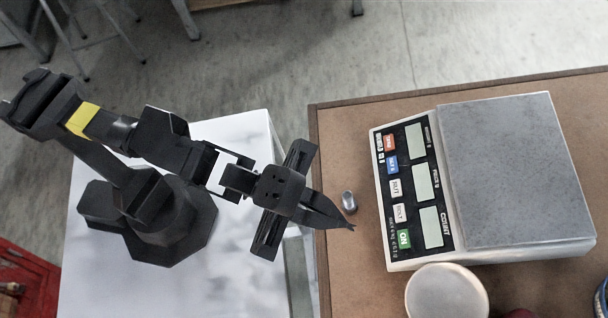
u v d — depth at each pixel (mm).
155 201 1017
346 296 918
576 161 964
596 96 1020
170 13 2714
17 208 2290
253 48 2501
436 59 2284
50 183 2324
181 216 1036
